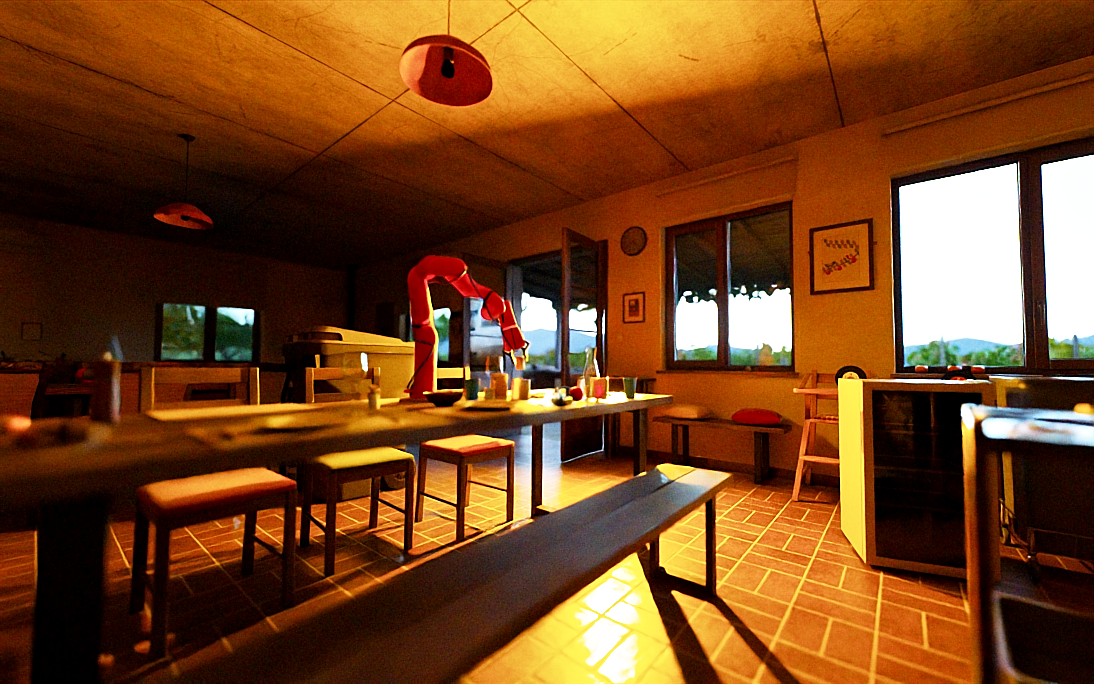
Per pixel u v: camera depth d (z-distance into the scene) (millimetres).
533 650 1386
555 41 2494
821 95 2973
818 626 1524
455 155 3858
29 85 2922
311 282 8244
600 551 1087
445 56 1736
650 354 4354
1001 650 1010
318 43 2522
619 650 1388
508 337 2081
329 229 6001
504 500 2922
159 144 3699
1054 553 1864
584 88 2915
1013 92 2778
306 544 2161
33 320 5588
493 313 2009
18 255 5504
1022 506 1980
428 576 952
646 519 1316
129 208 5237
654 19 2331
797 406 3500
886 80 2813
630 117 3251
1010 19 2315
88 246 5981
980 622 850
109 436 925
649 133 3472
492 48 2552
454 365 6203
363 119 3301
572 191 4637
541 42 2502
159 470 721
